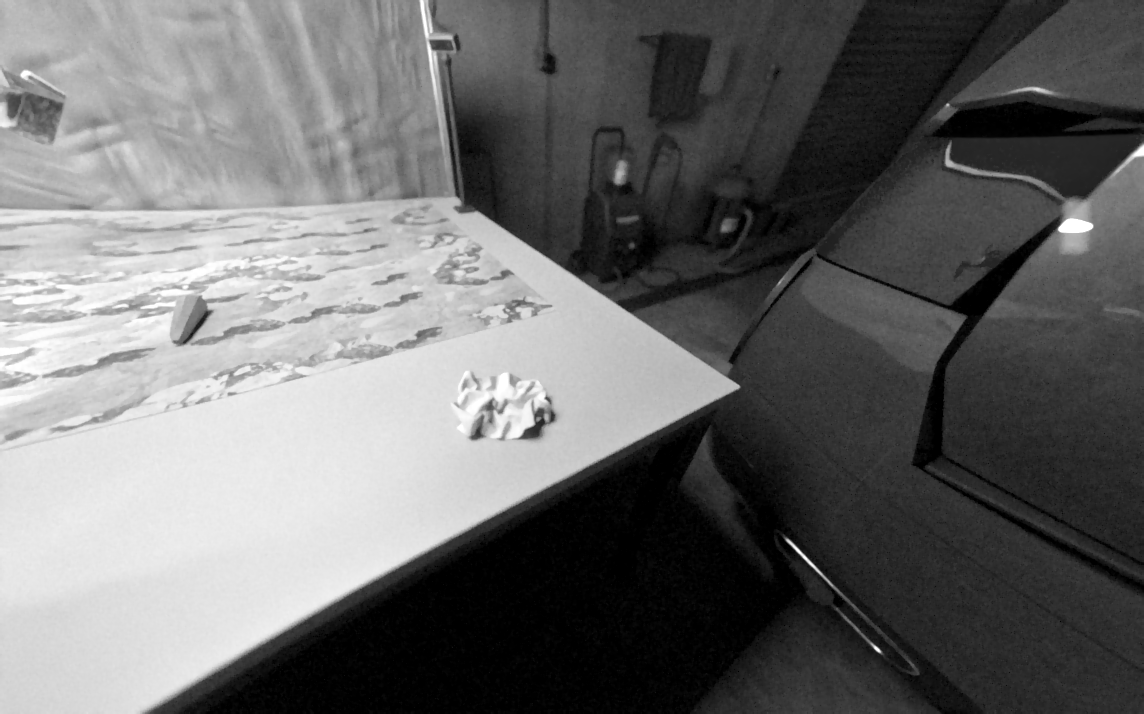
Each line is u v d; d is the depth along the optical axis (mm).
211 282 691
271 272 740
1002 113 635
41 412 423
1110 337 361
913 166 496
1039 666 452
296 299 654
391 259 825
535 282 756
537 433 416
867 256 575
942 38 4184
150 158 958
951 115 437
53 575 297
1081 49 376
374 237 941
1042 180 402
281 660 302
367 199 1222
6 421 413
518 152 2073
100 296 628
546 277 779
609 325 622
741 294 2405
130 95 899
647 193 2784
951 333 439
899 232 493
